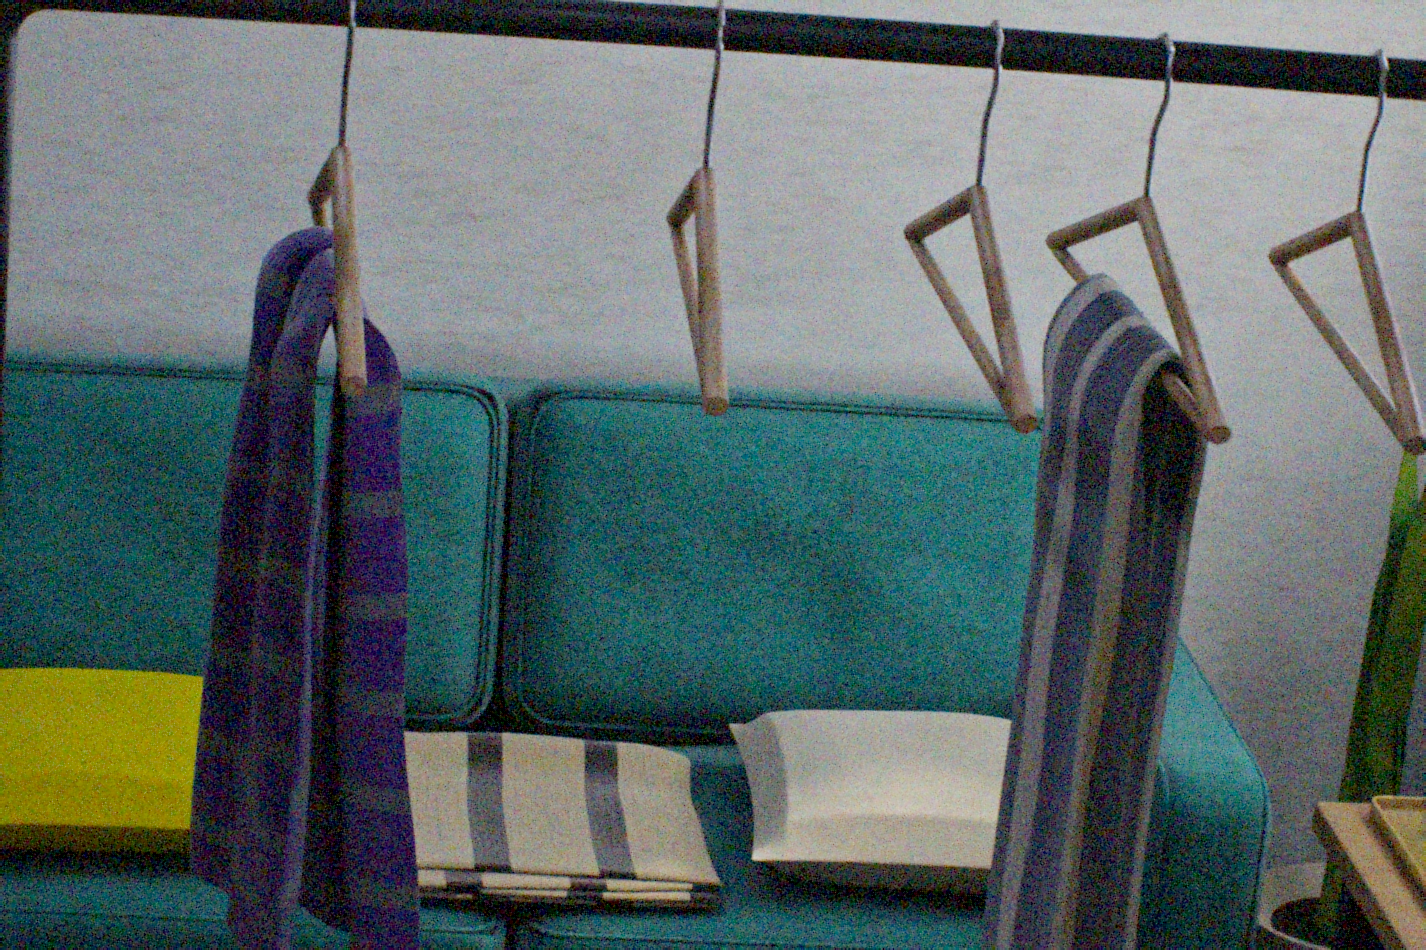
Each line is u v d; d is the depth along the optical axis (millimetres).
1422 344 4308
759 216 4187
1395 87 2215
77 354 3941
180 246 4133
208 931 3577
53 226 4112
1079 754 2242
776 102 4150
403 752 2188
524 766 3897
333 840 2355
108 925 3566
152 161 4102
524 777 3880
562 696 4017
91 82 4069
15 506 3916
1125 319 2245
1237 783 3667
